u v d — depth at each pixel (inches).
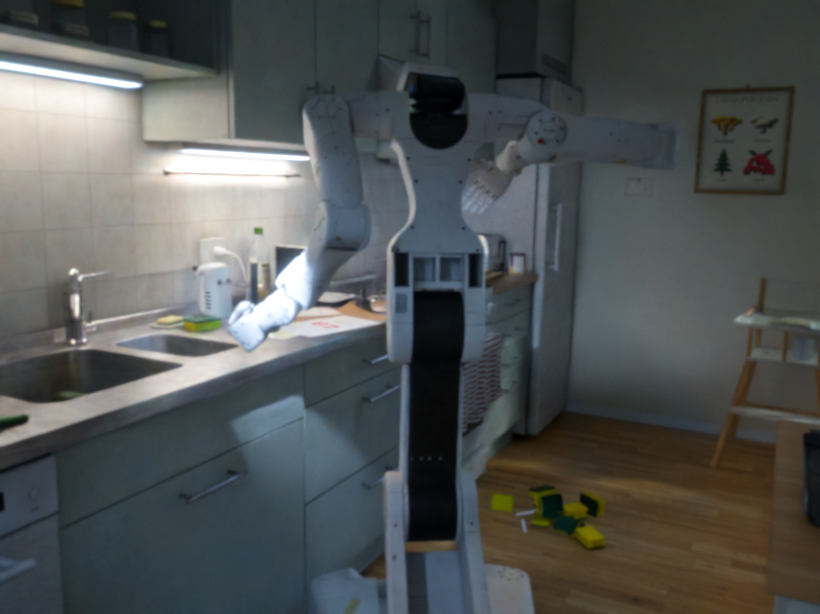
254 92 83.77
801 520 41.67
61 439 52.65
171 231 92.80
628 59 160.62
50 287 78.26
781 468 49.37
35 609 52.74
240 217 104.14
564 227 159.44
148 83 85.93
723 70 152.63
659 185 161.31
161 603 65.13
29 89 74.12
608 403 172.97
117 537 60.00
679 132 63.42
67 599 56.18
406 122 60.91
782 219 151.51
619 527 117.50
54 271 78.51
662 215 161.88
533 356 152.74
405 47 114.02
